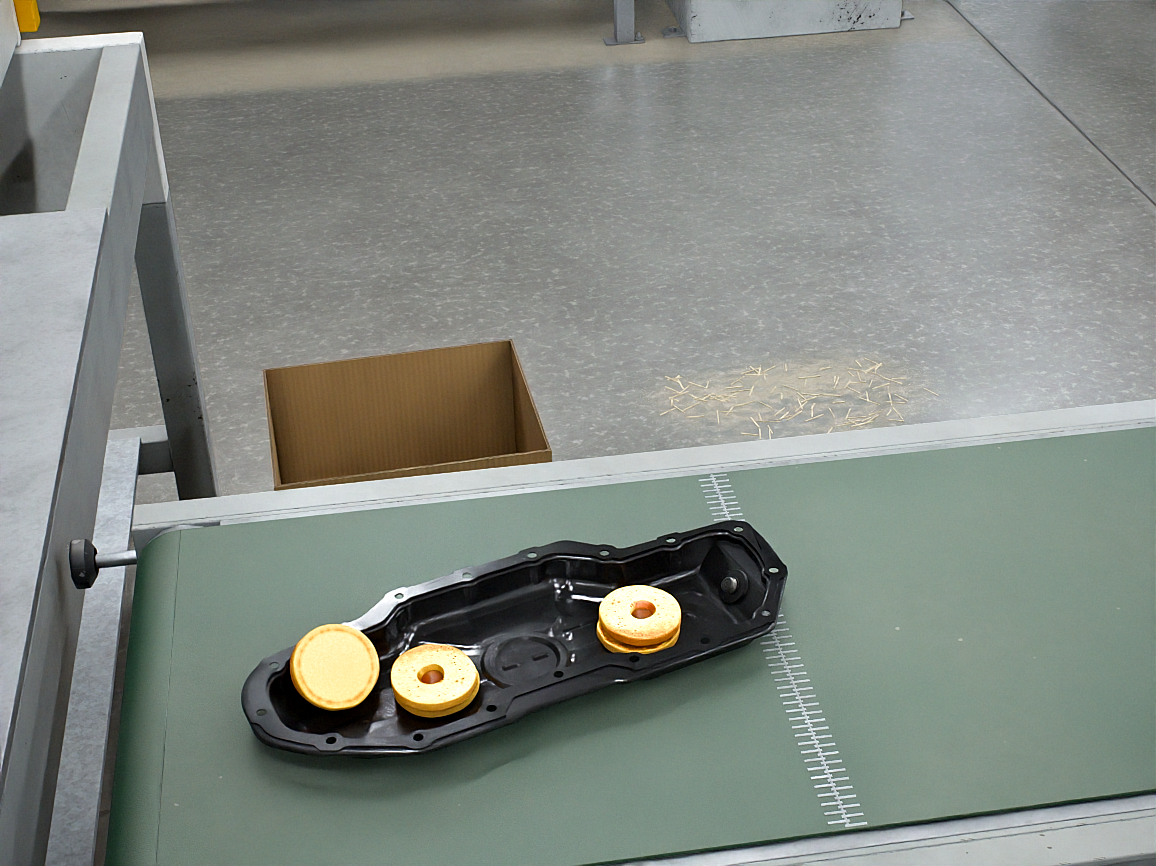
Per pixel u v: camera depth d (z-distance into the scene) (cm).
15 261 173.7
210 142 418.0
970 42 464.6
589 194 388.2
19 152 236.1
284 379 247.3
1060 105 426.1
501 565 124.0
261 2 505.3
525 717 114.9
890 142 409.1
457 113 430.2
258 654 121.0
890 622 122.5
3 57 217.6
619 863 104.3
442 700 113.6
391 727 114.2
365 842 105.7
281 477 256.1
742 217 376.5
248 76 454.9
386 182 396.1
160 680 119.1
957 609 123.6
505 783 109.7
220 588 127.5
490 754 112.0
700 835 105.6
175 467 267.0
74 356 157.2
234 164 406.6
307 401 250.0
